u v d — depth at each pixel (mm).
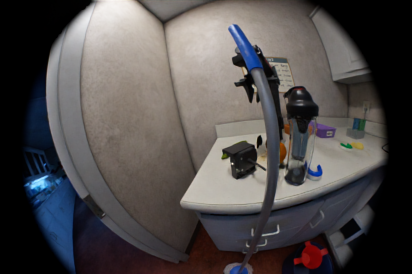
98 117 196
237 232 264
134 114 376
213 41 453
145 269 297
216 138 783
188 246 573
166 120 626
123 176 298
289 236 224
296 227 188
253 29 300
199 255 515
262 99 114
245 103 620
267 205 134
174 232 495
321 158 178
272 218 193
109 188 221
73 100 82
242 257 416
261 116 618
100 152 209
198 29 408
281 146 220
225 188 248
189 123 798
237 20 286
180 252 439
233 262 392
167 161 605
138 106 395
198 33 432
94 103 168
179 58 583
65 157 87
